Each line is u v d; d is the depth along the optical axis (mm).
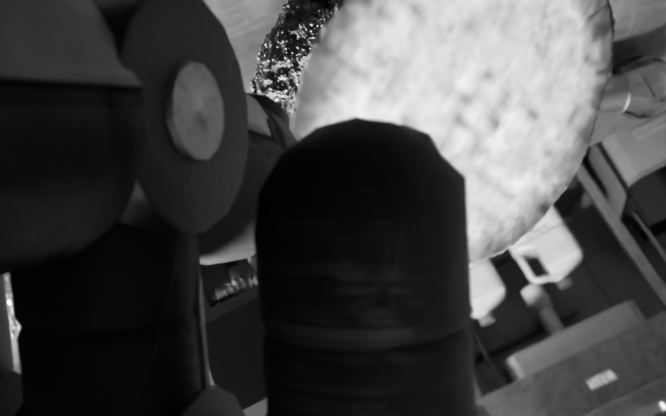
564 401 1987
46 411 59
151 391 59
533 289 2370
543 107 186
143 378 58
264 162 71
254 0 176
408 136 52
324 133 52
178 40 57
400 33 155
